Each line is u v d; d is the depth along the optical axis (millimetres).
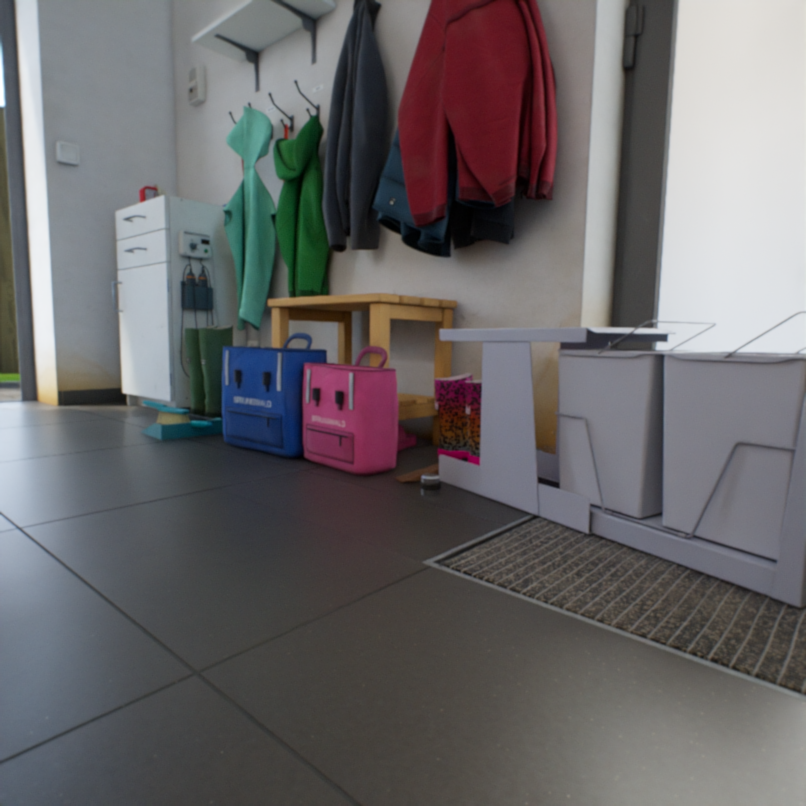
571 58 1448
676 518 859
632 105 1538
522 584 770
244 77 2408
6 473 1322
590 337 1217
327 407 1401
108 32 2576
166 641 608
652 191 1518
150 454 1558
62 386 2561
